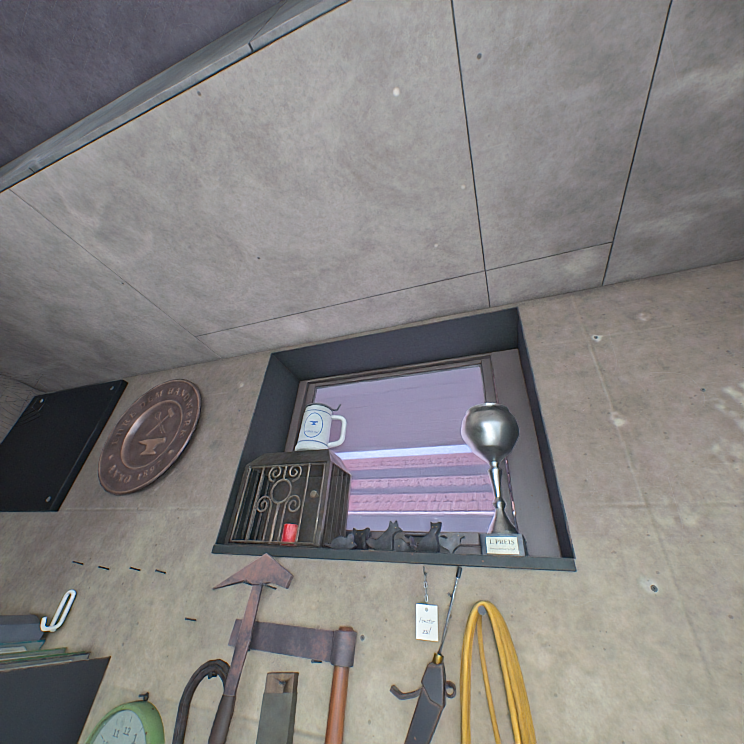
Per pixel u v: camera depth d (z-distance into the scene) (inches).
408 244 31.40
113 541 38.70
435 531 28.39
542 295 35.58
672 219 27.78
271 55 20.74
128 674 29.88
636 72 20.30
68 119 36.31
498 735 19.84
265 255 33.55
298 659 25.90
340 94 22.15
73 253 34.97
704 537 21.59
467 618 23.62
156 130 24.69
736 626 19.16
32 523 45.36
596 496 24.78
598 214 27.81
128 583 34.95
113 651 31.53
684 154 23.79
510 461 35.26
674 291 31.11
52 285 39.21
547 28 18.99
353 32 19.63
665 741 17.91
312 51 20.45
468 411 34.31
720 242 29.22
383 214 29.05
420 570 26.22
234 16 28.80
